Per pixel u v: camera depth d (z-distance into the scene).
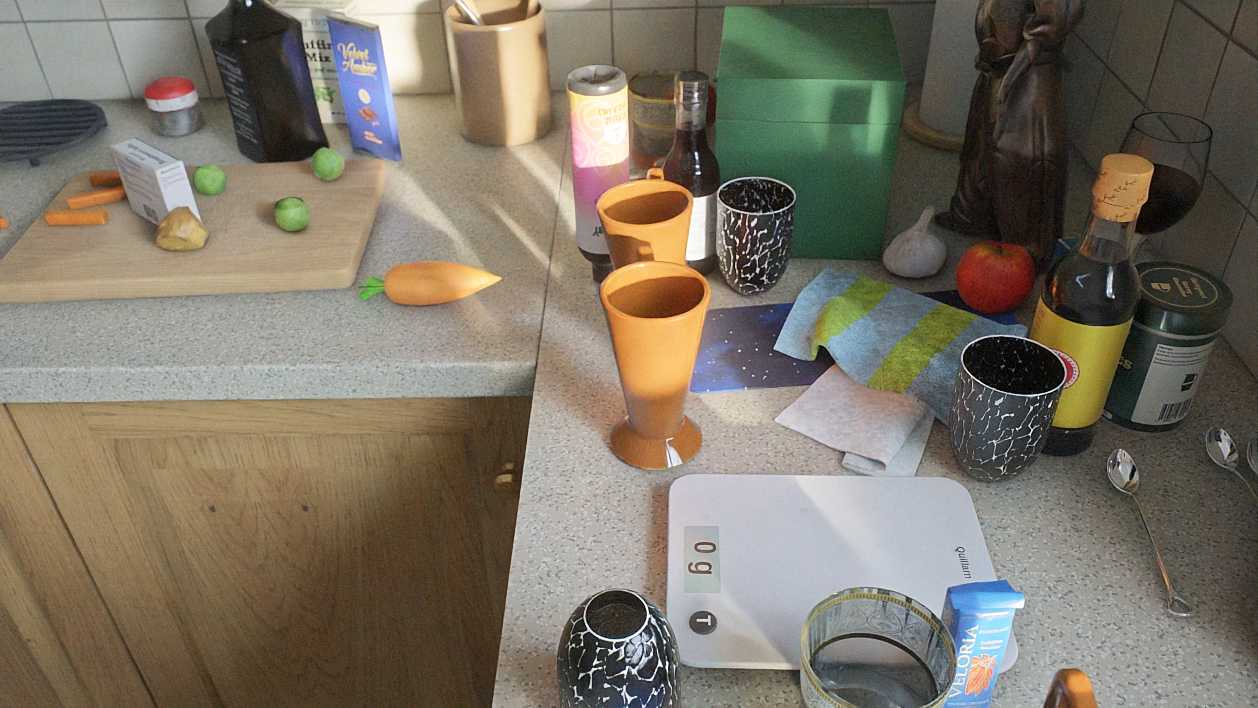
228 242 1.054
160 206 1.054
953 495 0.743
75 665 1.248
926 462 0.798
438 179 1.203
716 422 0.842
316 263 1.016
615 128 0.905
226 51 1.160
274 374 0.923
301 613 1.184
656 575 0.713
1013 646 0.637
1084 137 1.200
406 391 0.934
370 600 1.169
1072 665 0.646
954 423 0.758
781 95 0.942
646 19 1.342
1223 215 0.911
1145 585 0.696
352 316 0.979
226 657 1.237
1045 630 0.668
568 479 0.792
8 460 1.042
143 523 1.106
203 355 0.934
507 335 0.948
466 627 1.198
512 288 1.011
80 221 1.087
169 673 1.253
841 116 0.948
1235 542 0.724
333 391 0.935
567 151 1.255
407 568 1.136
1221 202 0.914
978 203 1.041
